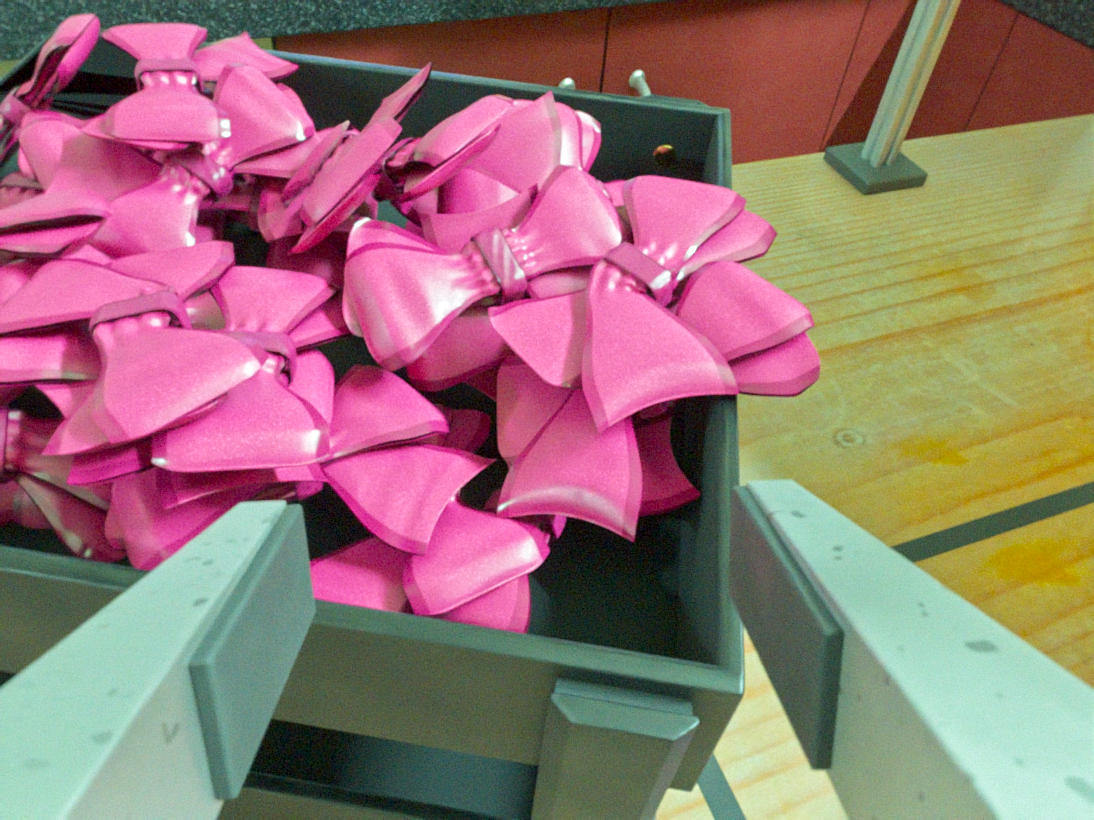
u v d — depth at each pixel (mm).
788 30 1032
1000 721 57
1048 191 675
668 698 173
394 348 236
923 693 60
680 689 170
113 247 288
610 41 950
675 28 970
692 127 357
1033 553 416
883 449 461
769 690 356
